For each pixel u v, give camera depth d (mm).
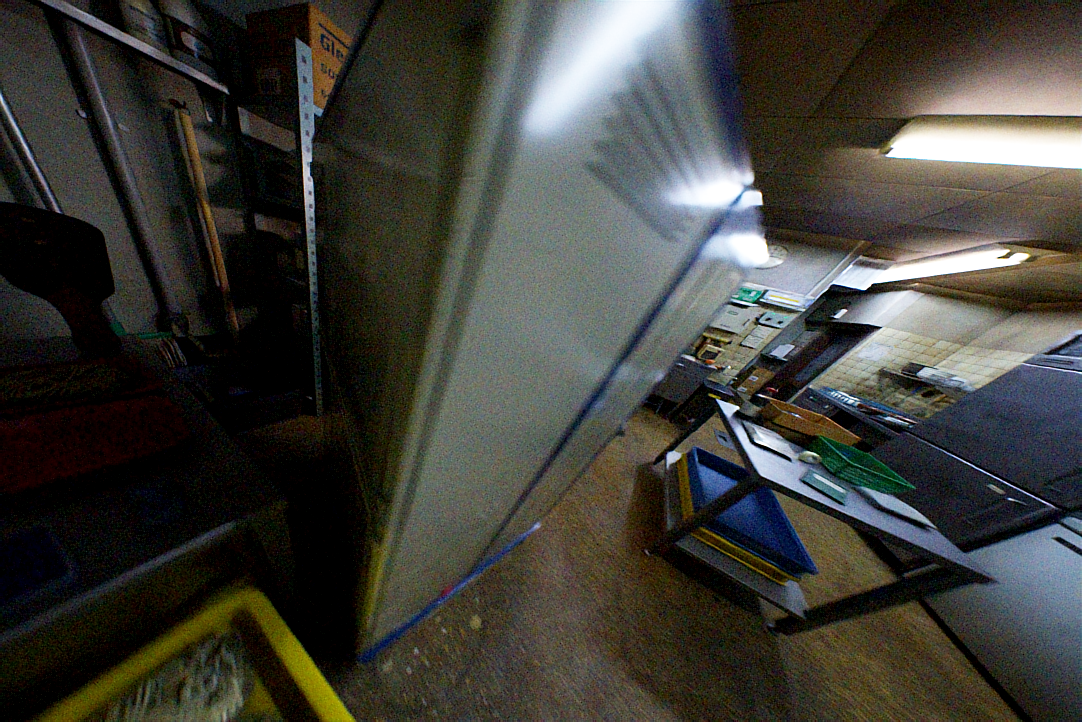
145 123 747
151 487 269
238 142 893
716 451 2127
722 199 218
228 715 255
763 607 998
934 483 1402
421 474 205
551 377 236
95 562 247
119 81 688
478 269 119
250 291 1143
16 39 579
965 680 943
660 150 140
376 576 301
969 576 624
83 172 718
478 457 251
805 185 1397
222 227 974
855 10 650
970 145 878
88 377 409
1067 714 809
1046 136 796
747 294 2101
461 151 93
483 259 117
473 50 83
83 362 445
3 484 279
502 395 204
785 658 856
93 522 274
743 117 1069
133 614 418
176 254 925
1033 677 886
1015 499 1136
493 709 600
